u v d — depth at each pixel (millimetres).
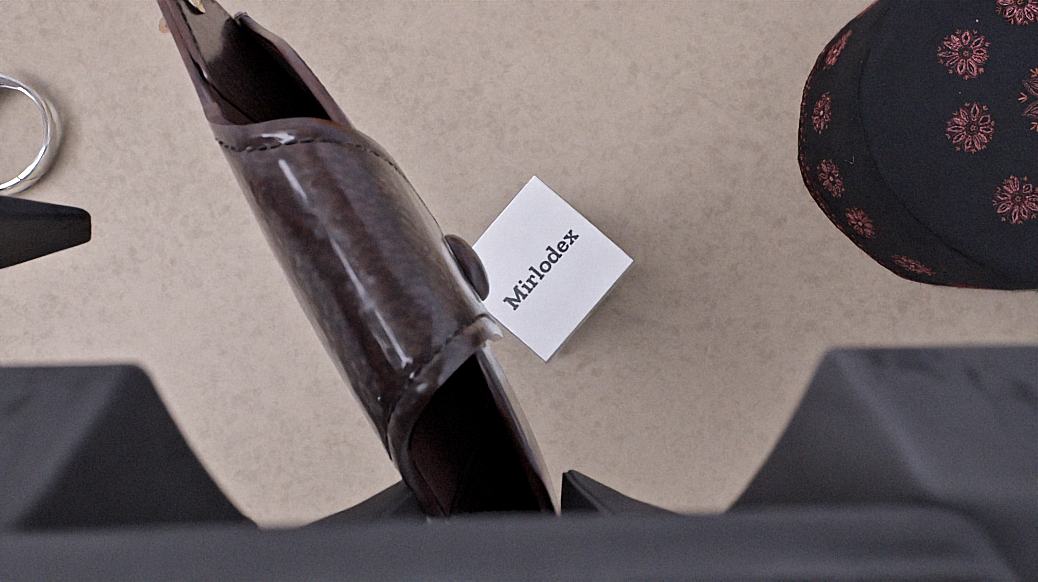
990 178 350
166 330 426
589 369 428
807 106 424
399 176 139
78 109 430
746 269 431
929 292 431
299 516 423
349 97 432
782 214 432
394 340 116
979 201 349
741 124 433
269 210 124
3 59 430
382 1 434
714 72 434
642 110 433
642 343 428
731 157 433
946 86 351
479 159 431
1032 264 349
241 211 429
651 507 100
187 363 425
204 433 424
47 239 135
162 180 429
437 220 430
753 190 432
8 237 126
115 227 428
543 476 147
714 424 427
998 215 349
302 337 426
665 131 433
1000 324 431
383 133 431
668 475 426
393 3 434
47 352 425
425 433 147
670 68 434
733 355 429
